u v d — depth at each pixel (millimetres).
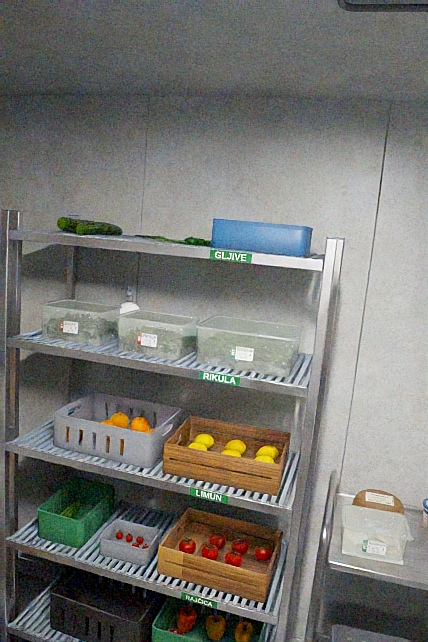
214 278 2089
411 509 1906
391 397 1957
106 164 2152
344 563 1553
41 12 1267
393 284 1897
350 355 1978
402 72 1492
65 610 2015
